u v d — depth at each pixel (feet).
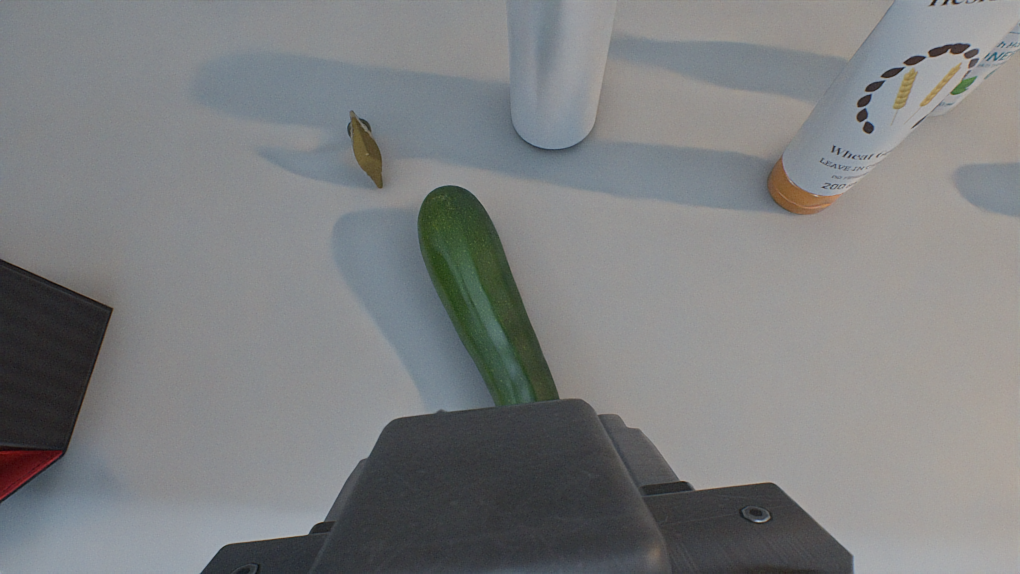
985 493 0.925
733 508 0.258
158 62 1.454
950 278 1.092
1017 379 1.002
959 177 1.191
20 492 0.998
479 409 0.241
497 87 1.362
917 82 0.817
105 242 1.220
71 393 1.038
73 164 1.319
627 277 1.125
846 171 0.999
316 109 1.359
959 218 1.148
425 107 1.345
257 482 0.986
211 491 0.983
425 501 0.165
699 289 1.107
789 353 1.042
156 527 0.962
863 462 0.954
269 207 1.240
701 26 1.420
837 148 0.958
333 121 1.340
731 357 1.044
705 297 1.099
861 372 1.021
